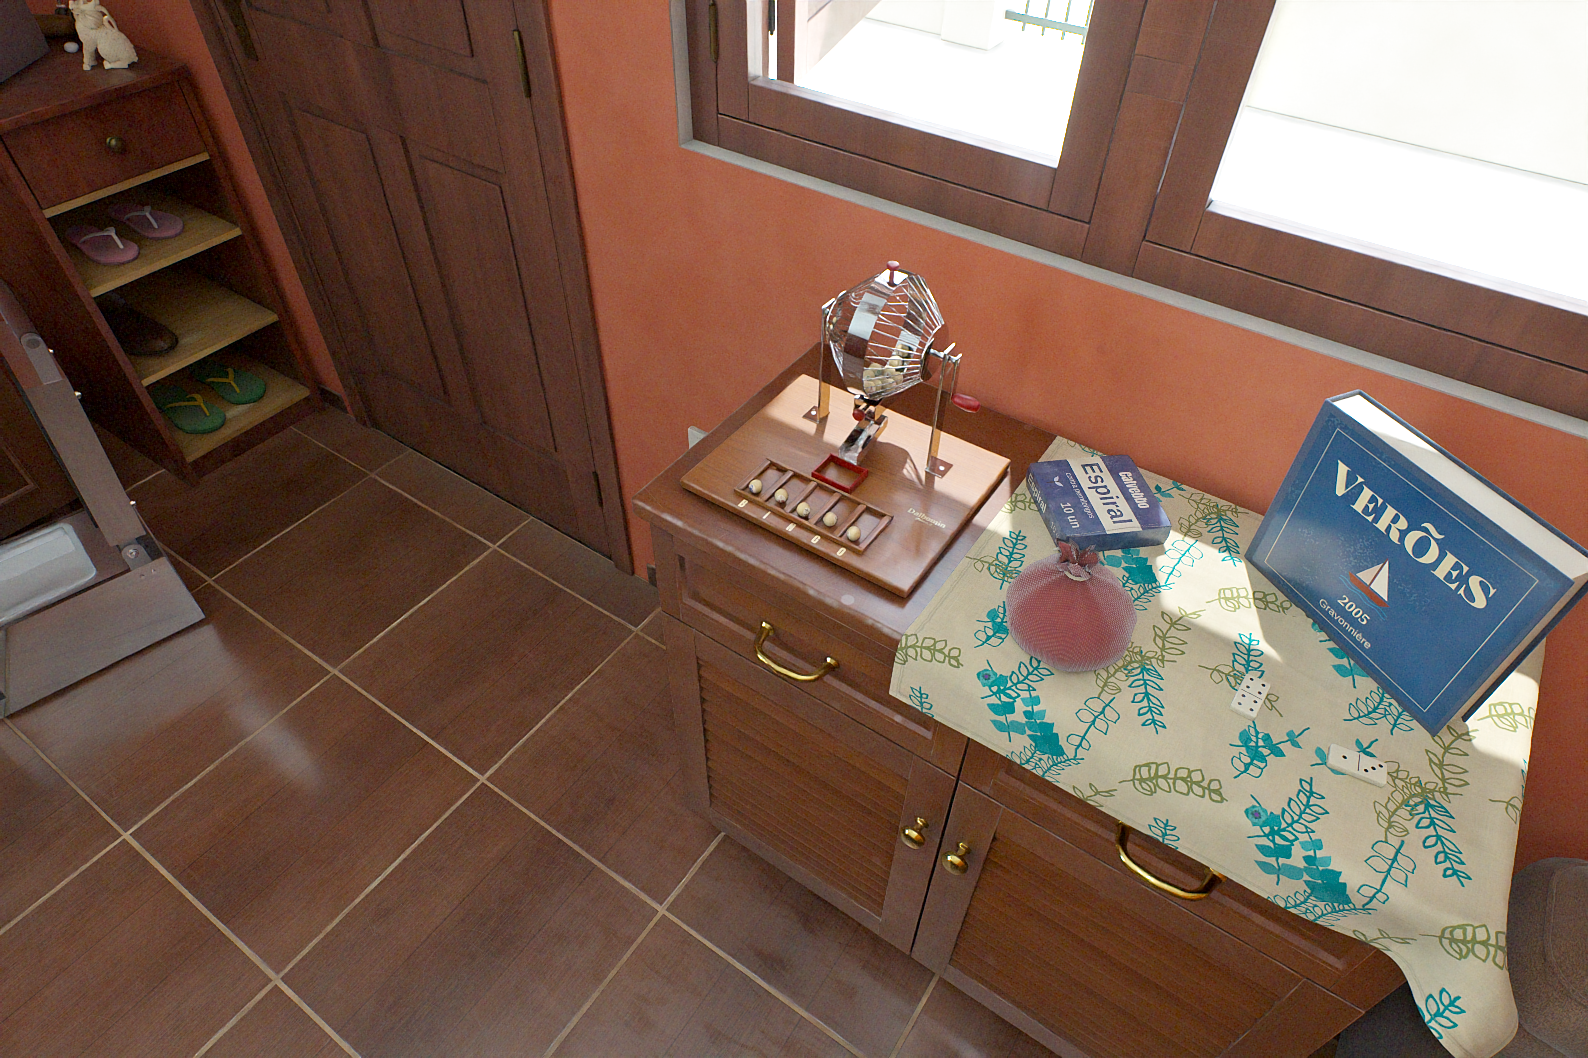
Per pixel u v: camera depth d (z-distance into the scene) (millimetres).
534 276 1640
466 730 1779
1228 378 1030
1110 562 1019
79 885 1554
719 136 1270
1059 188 1043
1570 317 845
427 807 1666
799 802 1329
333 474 2279
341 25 1538
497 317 1790
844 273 1247
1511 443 906
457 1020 1420
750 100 1207
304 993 1443
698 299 1437
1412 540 831
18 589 1831
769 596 1052
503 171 1521
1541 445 892
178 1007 1425
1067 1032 1274
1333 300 950
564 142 1387
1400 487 828
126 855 1592
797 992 1458
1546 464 899
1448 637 824
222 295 2282
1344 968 871
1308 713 885
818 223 1223
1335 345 969
